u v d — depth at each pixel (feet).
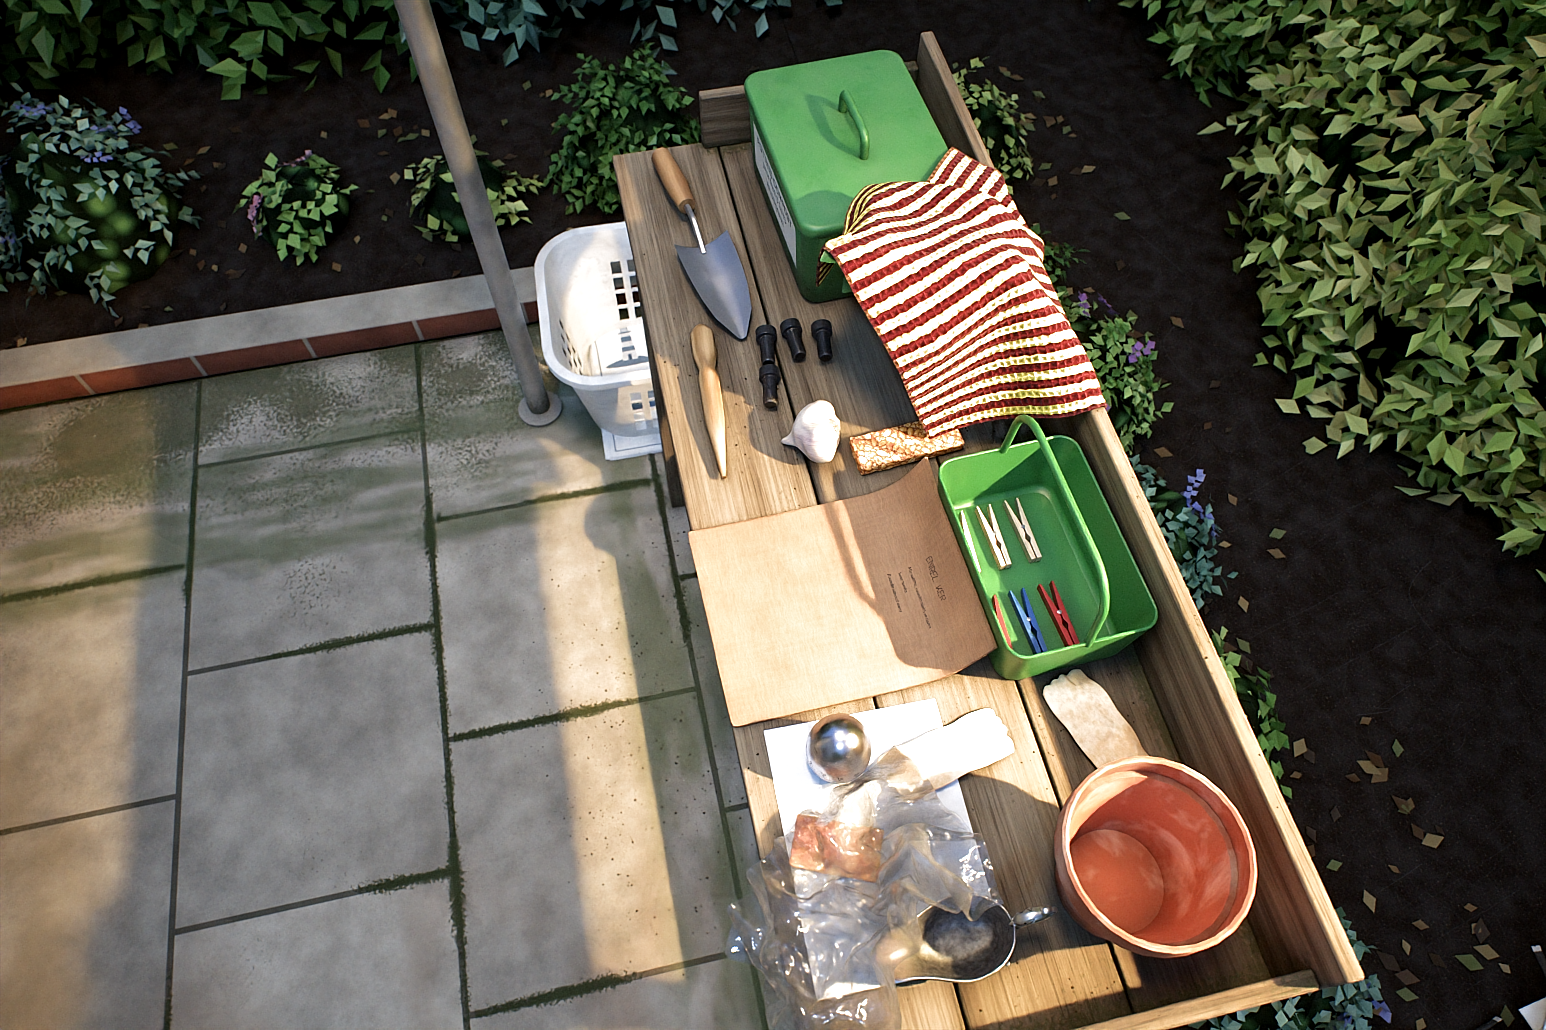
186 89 8.509
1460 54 6.424
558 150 8.210
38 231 6.956
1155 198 8.020
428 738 6.078
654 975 5.474
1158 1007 2.673
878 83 4.097
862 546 3.583
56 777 5.946
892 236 3.334
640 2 8.689
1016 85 8.632
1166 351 7.302
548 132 8.307
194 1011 5.370
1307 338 6.782
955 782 3.203
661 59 8.746
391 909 5.620
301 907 5.620
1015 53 8.828
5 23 7.737
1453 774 5.868
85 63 8.492
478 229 5.638
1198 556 5.986
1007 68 8.734
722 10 9.066
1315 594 6.402
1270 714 6.028
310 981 5.444
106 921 5.576
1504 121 5.875
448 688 6.227
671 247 4.258
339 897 5.647
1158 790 2.901
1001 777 3.215
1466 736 5.976
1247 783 2.870
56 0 7.360
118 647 6.332
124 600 6.483
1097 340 6.174
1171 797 2.895
